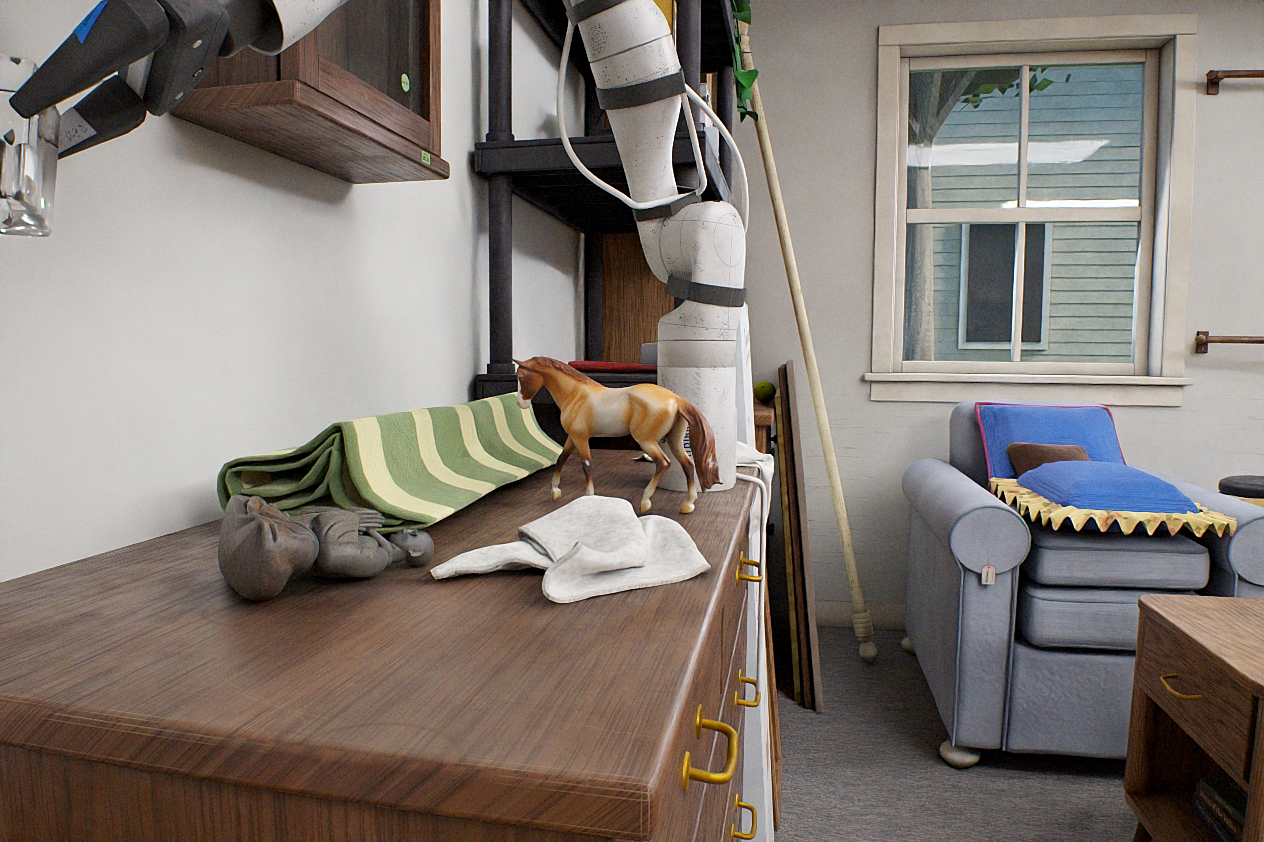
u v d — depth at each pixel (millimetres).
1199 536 1758
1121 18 2663
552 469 1109
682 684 392
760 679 1045
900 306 3005
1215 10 2613
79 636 442
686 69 1297
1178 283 2702
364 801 323
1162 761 1507
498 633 460
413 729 340
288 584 551
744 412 1351
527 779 307
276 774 329
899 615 2994
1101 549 1855
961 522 1893
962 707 1942
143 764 344
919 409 2928
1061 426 2360
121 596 517
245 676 393
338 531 536
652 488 794
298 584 552
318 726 341
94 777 365
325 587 546
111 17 372
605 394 811
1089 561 1857
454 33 1310
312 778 326
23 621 464
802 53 2902
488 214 1482
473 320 1426
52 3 588
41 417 596
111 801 364
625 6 813
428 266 1245
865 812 1797
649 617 490
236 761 333
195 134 746
